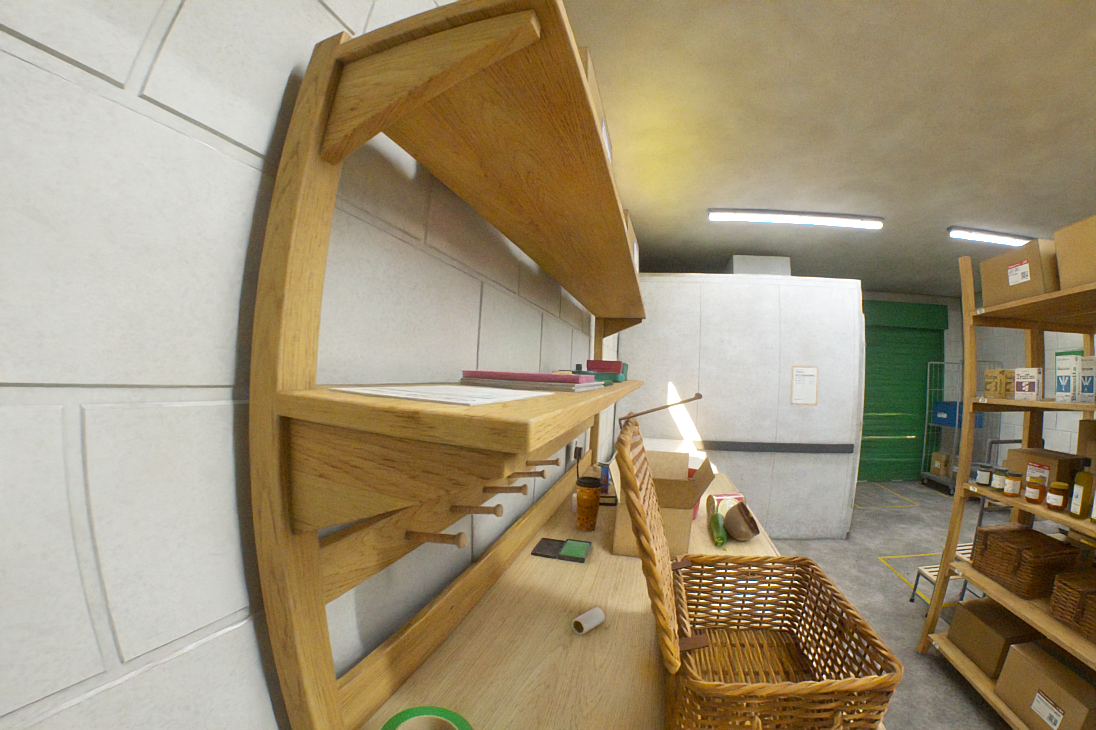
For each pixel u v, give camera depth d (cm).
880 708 25.9
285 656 28.4
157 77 19.6
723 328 321.2
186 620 23.1
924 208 213.7
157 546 22.1
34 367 14.4
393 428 25.4
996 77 87.3
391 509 26.6
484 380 59.9
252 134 29.9
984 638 90.4
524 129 45.0
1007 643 78.9
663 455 125.3
